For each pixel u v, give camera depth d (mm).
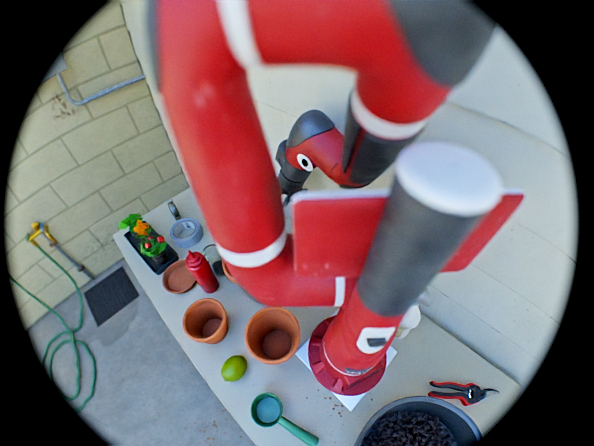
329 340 524
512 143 347
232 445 1099
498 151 369
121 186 1574
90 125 1254
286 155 595
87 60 1070
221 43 138
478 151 393
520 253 427
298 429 522
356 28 123
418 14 108
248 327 601
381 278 273
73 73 1053
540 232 375
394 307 300
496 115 338
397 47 130
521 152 343
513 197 236
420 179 177
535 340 483
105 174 1457
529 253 413
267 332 692
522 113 309
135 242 930
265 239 311
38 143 1088
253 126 224
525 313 480
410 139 259
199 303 671
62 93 1064
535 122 301
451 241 194
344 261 317
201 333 692
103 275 1753
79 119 1196
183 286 800
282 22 125
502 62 292
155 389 1267
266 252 332
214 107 179
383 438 485
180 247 910
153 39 139
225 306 760
